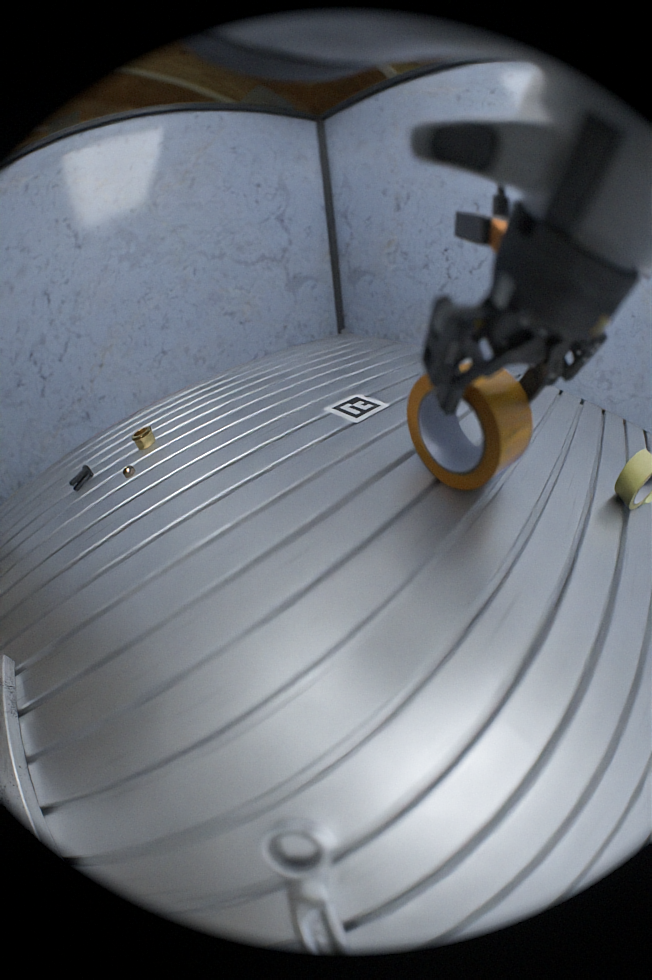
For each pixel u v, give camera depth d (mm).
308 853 56
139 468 349
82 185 163
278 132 341
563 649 130
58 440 424
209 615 180
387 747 109
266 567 213
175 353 562
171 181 301
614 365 331
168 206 341
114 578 203
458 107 179
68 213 186
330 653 163
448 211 397
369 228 559
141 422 491
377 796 85
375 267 630
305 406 438
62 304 302
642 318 239
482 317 124
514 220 74
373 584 195
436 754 101
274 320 700
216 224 444
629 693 90
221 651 165
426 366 171
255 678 145
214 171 344
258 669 150
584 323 85
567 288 75
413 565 204
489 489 259
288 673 148
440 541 218
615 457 275
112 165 177
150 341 502
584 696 100
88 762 69
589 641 128
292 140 378
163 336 519
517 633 149
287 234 573
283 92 359
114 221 280
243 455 343
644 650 105
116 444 430
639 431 323
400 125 283
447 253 469
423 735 112
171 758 96
